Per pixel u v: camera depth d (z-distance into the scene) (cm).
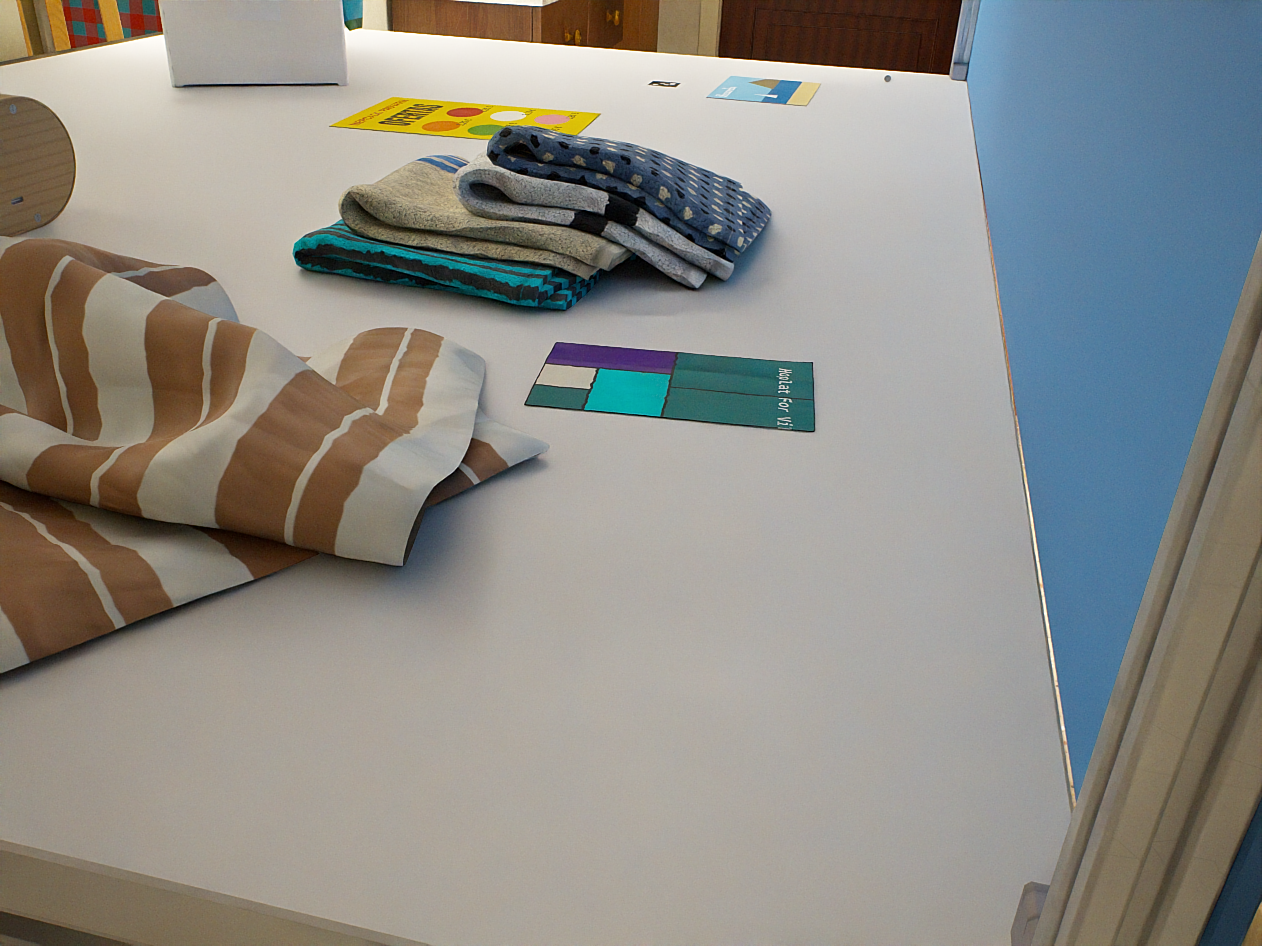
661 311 58.8
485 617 34.3
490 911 24.7
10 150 63.8
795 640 33.9
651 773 28.7
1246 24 24.1
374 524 34.8
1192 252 25.4
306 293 59.0
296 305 57.4
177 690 30.8
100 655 32.0
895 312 60.1
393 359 46.9
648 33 339.0
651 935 24.3
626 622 34.4
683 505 40.9
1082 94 44.6
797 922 24.8
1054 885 20.9
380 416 40.2
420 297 59.2
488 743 29.4
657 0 346.3
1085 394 34.9
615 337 55.3
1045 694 32.2
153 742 29.0
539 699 31.1
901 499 42.0
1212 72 26.1
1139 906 19.1
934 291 63.5
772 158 91.7
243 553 36.1
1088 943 19.2
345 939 24.3
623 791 28.1
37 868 25.9
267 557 36.2
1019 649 34.0
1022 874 26.3
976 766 29.4
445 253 60.8
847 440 46.2
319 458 35.4
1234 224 22.7
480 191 63.4
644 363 52.2
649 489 41.9
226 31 107.0
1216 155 24.8
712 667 32.6
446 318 56.6
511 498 40.8
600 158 62.3
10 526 34.8
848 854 26.6
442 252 61.1
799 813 27.7
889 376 52.3
